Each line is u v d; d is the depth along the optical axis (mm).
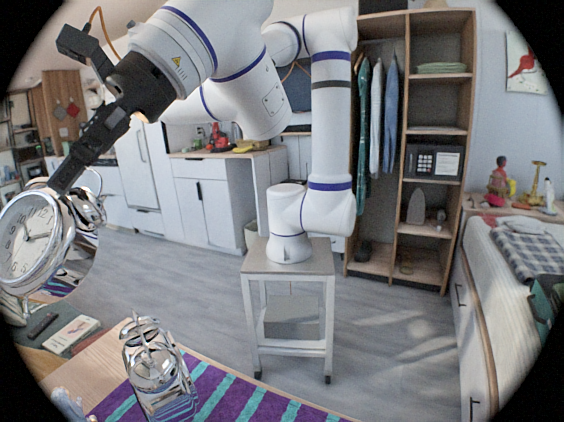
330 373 1120
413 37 1640
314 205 912
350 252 2001
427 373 1139
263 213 2079
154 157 2355
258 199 1987
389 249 2097
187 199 2329
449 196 1763
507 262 957
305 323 1113
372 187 2113
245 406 329
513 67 1406
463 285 1269
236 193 2176
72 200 235
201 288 1924
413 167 1478
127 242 2766
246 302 1044
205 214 2285
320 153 861
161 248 2589
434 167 1425
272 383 1174
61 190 240
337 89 791
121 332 286
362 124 1601
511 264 916
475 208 1475
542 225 1190
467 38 1288
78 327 912
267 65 367
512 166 1613
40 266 204
